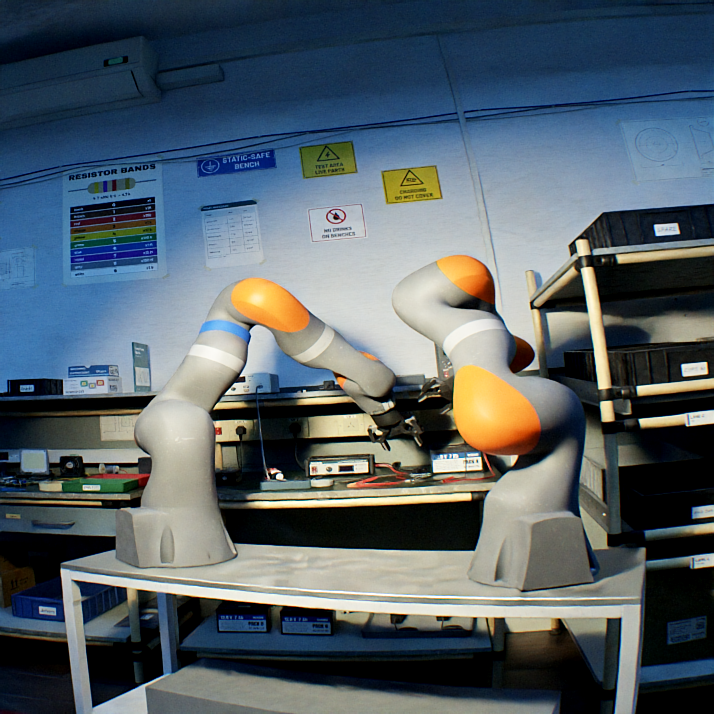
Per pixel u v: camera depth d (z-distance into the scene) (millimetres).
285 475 2315
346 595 1189
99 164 2944
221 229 2732
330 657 1745
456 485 1747
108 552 1668
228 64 2868
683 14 2343
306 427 2393
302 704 1300
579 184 2375
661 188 2281
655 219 1530
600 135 2380
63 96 2877
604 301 2216
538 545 1074
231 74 2854
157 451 1558
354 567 1381
